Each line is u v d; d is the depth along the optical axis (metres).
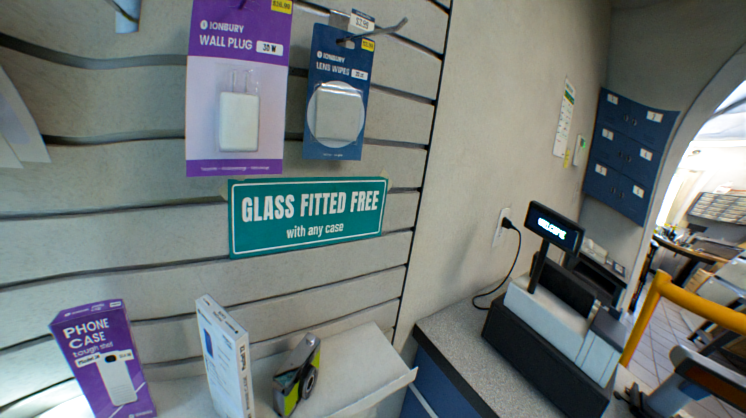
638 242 1.406
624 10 1.316
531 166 0.960
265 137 0.277
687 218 3.640
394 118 0.494
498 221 0.903
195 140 0.236
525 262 1.236
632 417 0.488
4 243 0.205
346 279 0.556
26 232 0.209
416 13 0.451
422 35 0.473
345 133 0.404
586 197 1.806
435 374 0.756
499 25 0.621
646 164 1.173
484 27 0.590
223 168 0.259
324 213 0.465
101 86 0.216
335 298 0.541
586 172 1.599
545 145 0.997
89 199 0.237
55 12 0.182
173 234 0.329
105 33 0.203
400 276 0.641
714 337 2.268
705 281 2.994
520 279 0.715
